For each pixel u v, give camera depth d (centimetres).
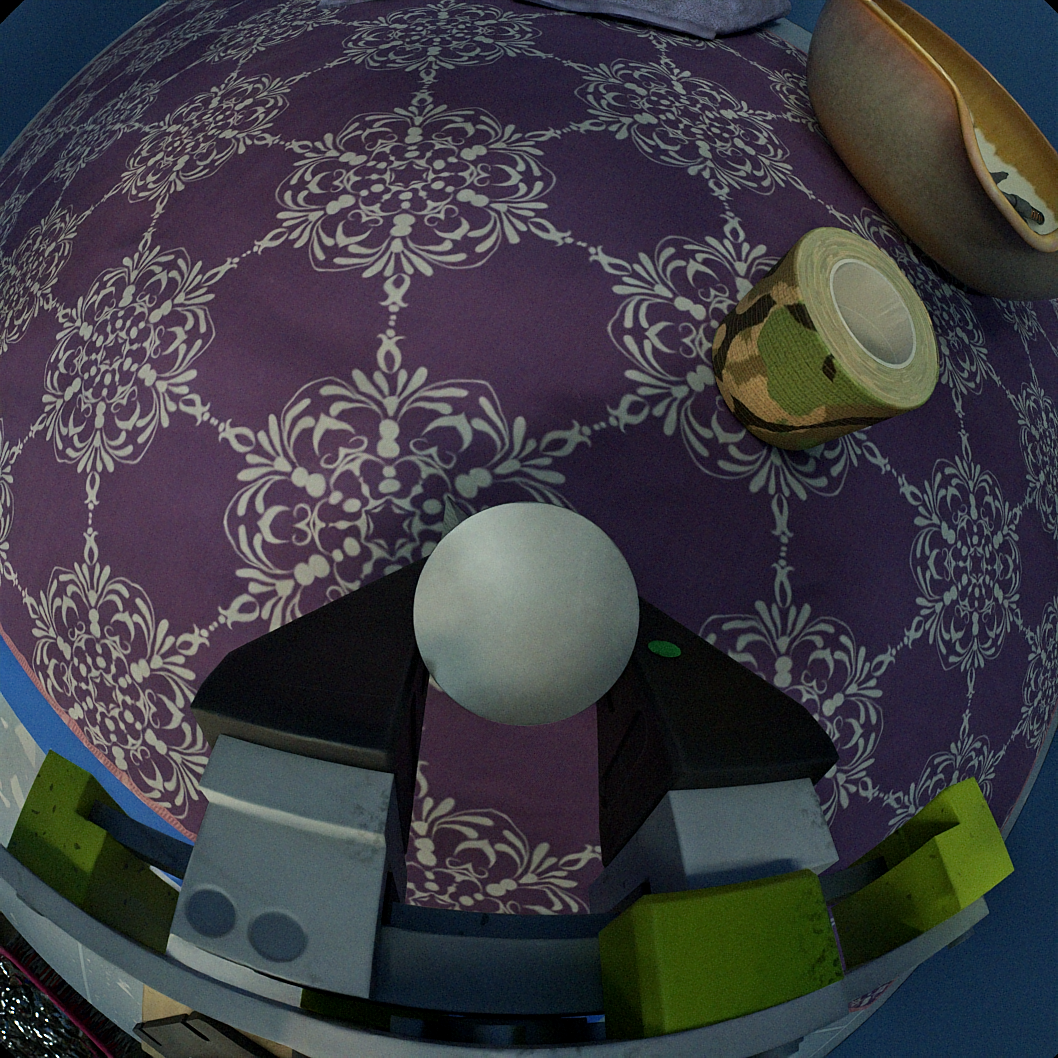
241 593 12.3
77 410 12.0
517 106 14.0
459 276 13.4
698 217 14.1
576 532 6.5
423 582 6.3
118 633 11.8
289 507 12.6
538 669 6.4
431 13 14.3
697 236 14.1
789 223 14.5
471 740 12.7
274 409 12.7
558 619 6.5
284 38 13.6
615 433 13.5
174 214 12.7
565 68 14.4
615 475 13.4
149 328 12.4
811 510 13.9
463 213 13.5
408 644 6.9
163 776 11.6
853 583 13.9
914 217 12.5
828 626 13.7
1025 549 15.1
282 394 12.8
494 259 13.5
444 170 13.6
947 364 15.0
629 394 13.6
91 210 12.3
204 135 12.9
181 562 12.2
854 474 14.1
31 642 11.2
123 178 12.5
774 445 13.7
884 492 14.2
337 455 12.8
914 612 14.1
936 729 14.0
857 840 13.5
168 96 12.9
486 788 12.6
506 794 12.6
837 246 9.0
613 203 14.0
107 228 12.3
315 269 13.0
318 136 13.3
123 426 12.2
